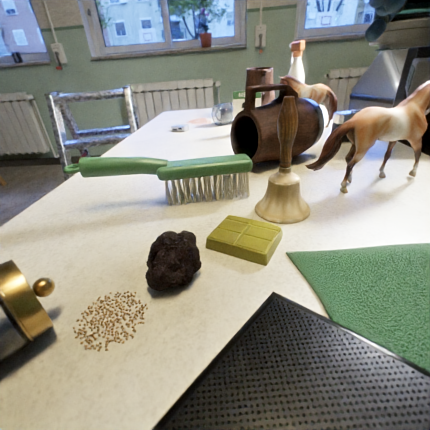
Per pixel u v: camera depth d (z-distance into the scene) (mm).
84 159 389
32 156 2859
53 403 182
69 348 218
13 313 188
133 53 2268
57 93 1396
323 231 341
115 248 338
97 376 196
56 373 200
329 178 487
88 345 219
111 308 252
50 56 2348
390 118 378
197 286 271
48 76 2434
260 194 447
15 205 2008
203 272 288
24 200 2080
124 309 249
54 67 2392
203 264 300
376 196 414
